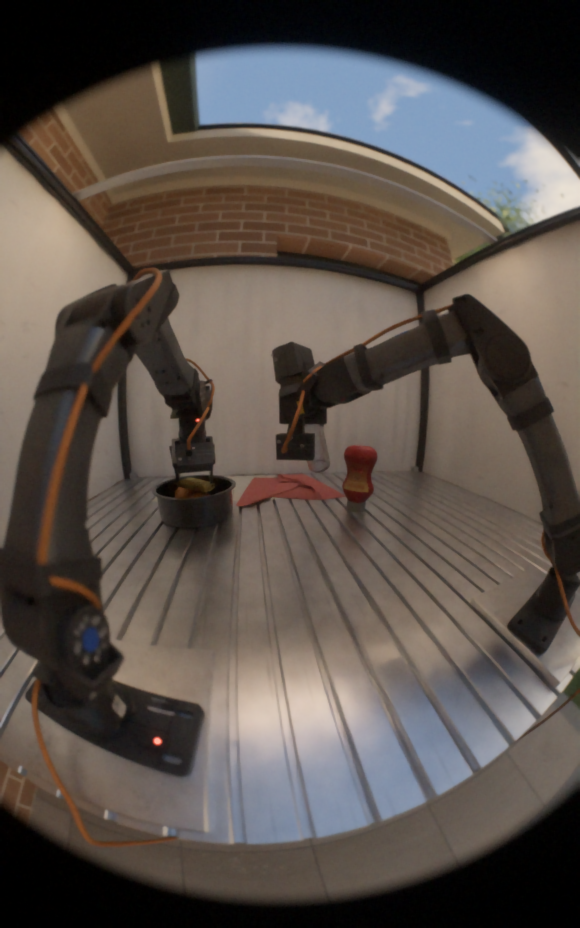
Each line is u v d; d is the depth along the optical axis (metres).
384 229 0.891
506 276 0.409
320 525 0.568
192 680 0.175
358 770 0.092
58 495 0.109
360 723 0.136
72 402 0.120
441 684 0.157
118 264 0.614
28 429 0.108
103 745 0.074
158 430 0.950
